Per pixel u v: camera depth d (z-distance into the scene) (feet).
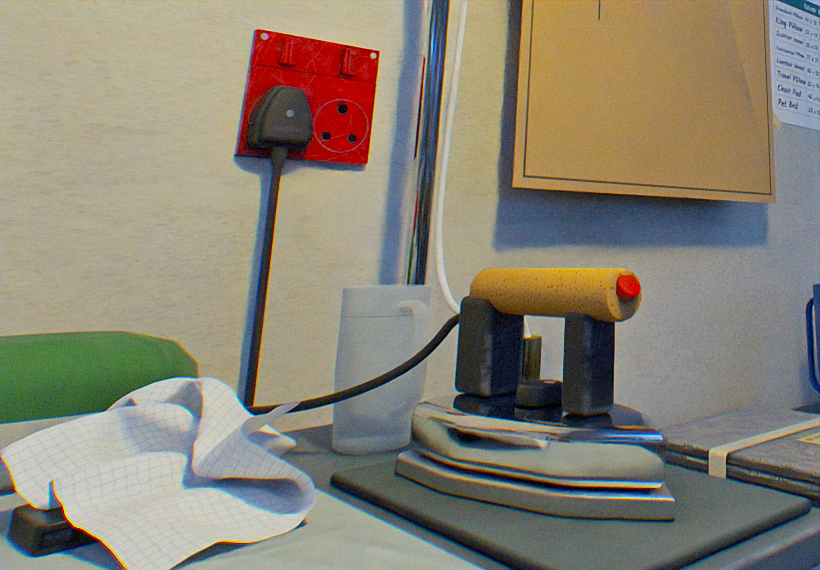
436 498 1.400
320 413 2.311
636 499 1.275
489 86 2.974
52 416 1.429
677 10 3.532
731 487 1.439
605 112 3.085
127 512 1.149
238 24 2.362
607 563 1.094
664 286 3.430
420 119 2.413
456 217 2.762
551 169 2.836
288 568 1.052
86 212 2.004
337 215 2.463
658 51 3.384
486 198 2.866
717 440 2.636
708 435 2.711
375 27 2.683
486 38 3.008
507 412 1.466
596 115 3.048
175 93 2.204
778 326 3.952
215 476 1.263
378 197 2.571
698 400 3.442
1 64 1.941
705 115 3.527
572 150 2.925
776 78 4.372
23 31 1.985
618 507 1.275
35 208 1.933
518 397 1.527
